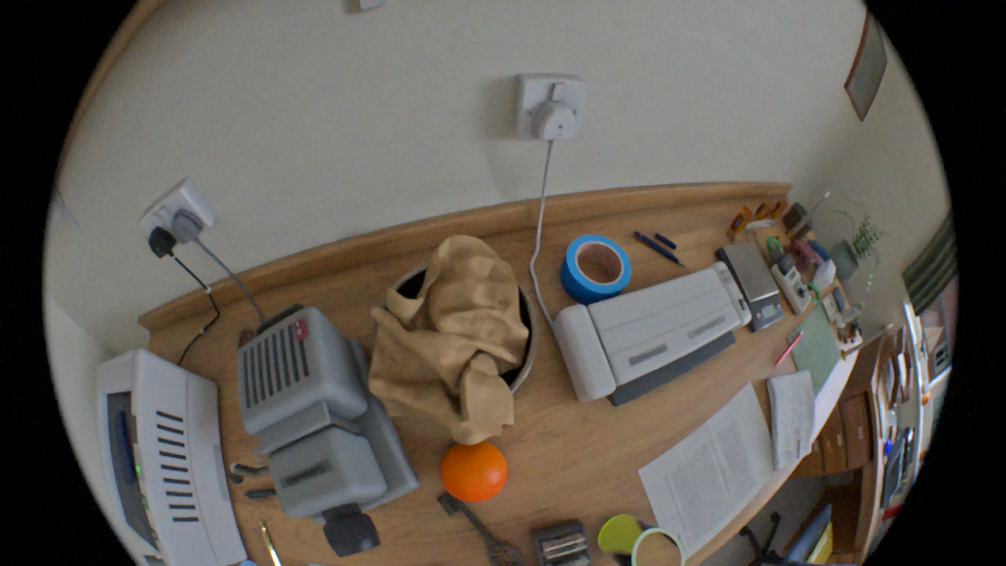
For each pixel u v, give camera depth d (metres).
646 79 0.304
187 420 0.213
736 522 0.246
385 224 0.429
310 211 0.351
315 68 0.194
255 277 0.386
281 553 0.205
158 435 0.137
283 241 0.374
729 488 0.283
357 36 0.185
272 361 0.234
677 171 0.503
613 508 0.292
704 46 0.247
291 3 0.120
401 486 0.244
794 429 0.311
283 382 0.220
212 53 0.109
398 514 0.280
